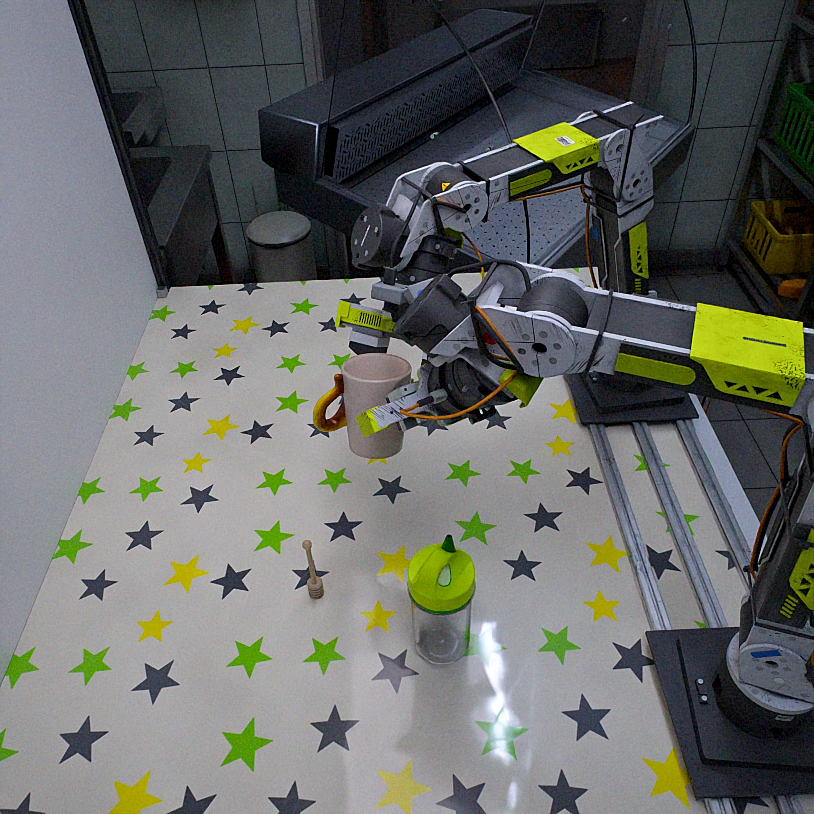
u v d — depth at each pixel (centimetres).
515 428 116.3
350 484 108.7
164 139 270.0
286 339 136.5
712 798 72.8
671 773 76.6
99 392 118.6
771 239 280.5
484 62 231.6
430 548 80.6
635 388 116.2
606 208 93.2
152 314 144.5
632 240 94.7
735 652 74.9
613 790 75.6
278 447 115.2
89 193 118.3
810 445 57.7
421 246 81.3
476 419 64.7
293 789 76.8
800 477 60.1
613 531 100.4
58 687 86.4
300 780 77.5
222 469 112.0
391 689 84.6
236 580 96.7
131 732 82.0
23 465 94.3
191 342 137.0
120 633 91.5
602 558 97.1
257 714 83.0
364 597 94.0
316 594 93.2
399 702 83.4
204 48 248.9
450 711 82.4
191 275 195.8
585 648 87.6
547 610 91.6
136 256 138.0
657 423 115.9
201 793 76.9
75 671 87.9
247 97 260.4
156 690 85.7
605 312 53.5
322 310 143.2
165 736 81.6
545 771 77.2
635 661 86.1
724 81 260.7
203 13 241.5
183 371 130.5
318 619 91.9
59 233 107.2
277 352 133.6
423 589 76.1
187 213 189.6
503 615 91.3
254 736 81.2
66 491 105.7
